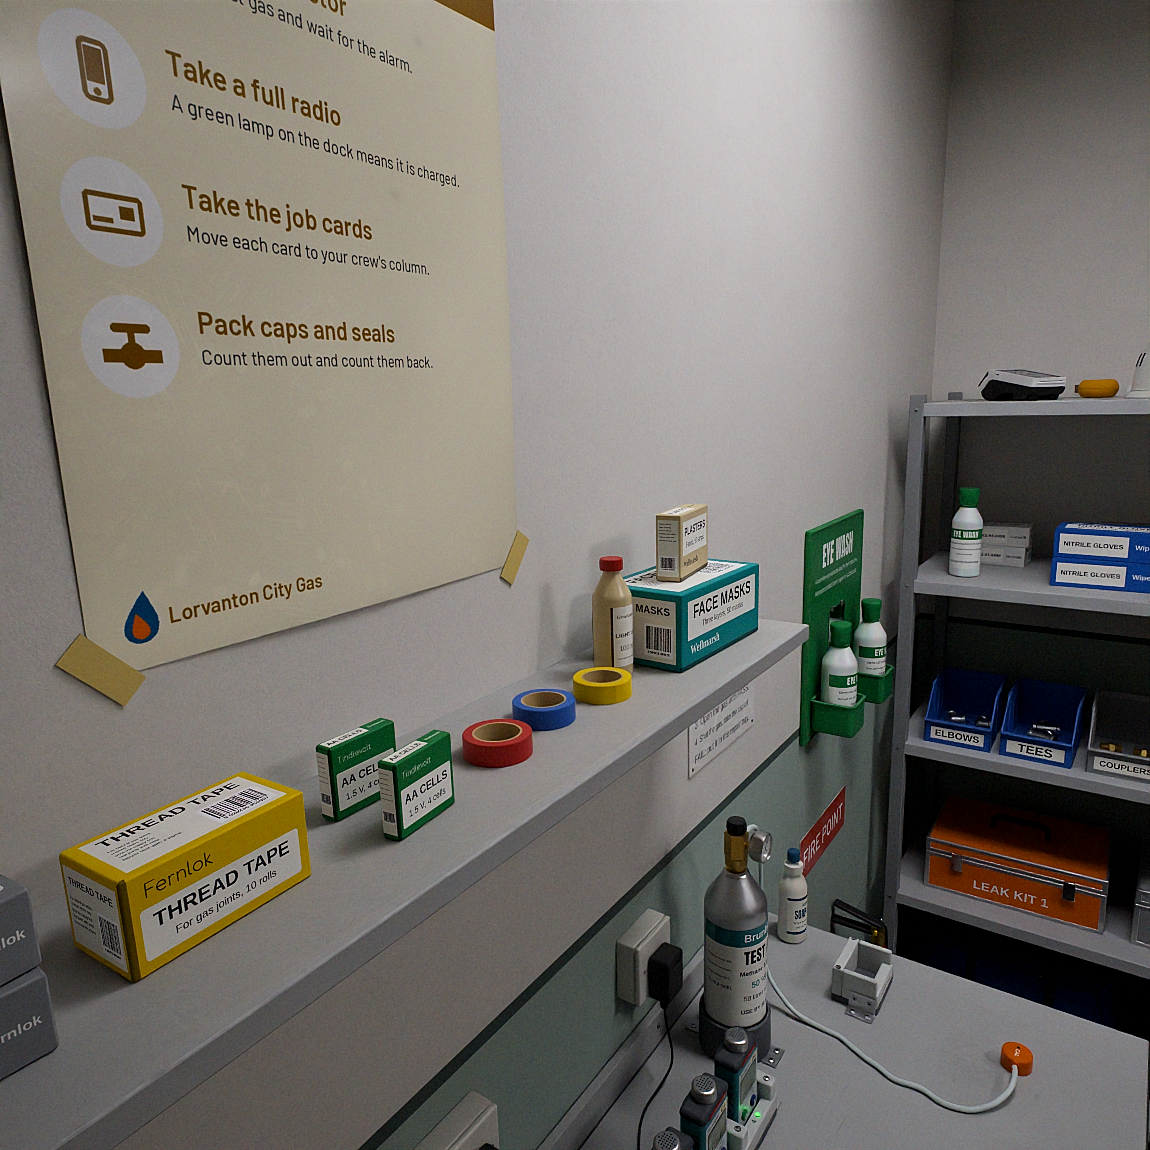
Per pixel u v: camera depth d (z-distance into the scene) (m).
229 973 0.434
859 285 1.688
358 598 0.677
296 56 0.587
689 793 1.245
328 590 0.652
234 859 0.471
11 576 0.471
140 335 0.516
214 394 0.560
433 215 0.708
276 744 0.629
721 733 1.315
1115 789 1.823
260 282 0.581
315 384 0.626
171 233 0.526
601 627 0.856
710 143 1.108
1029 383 1.813
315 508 0.636
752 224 1.240
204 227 0.544
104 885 0.423
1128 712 2.019
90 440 0.497
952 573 2.017
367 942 0.466
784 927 1.407
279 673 0.626
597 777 0.655
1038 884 2.024
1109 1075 1.123
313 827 0.581
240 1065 0.630
